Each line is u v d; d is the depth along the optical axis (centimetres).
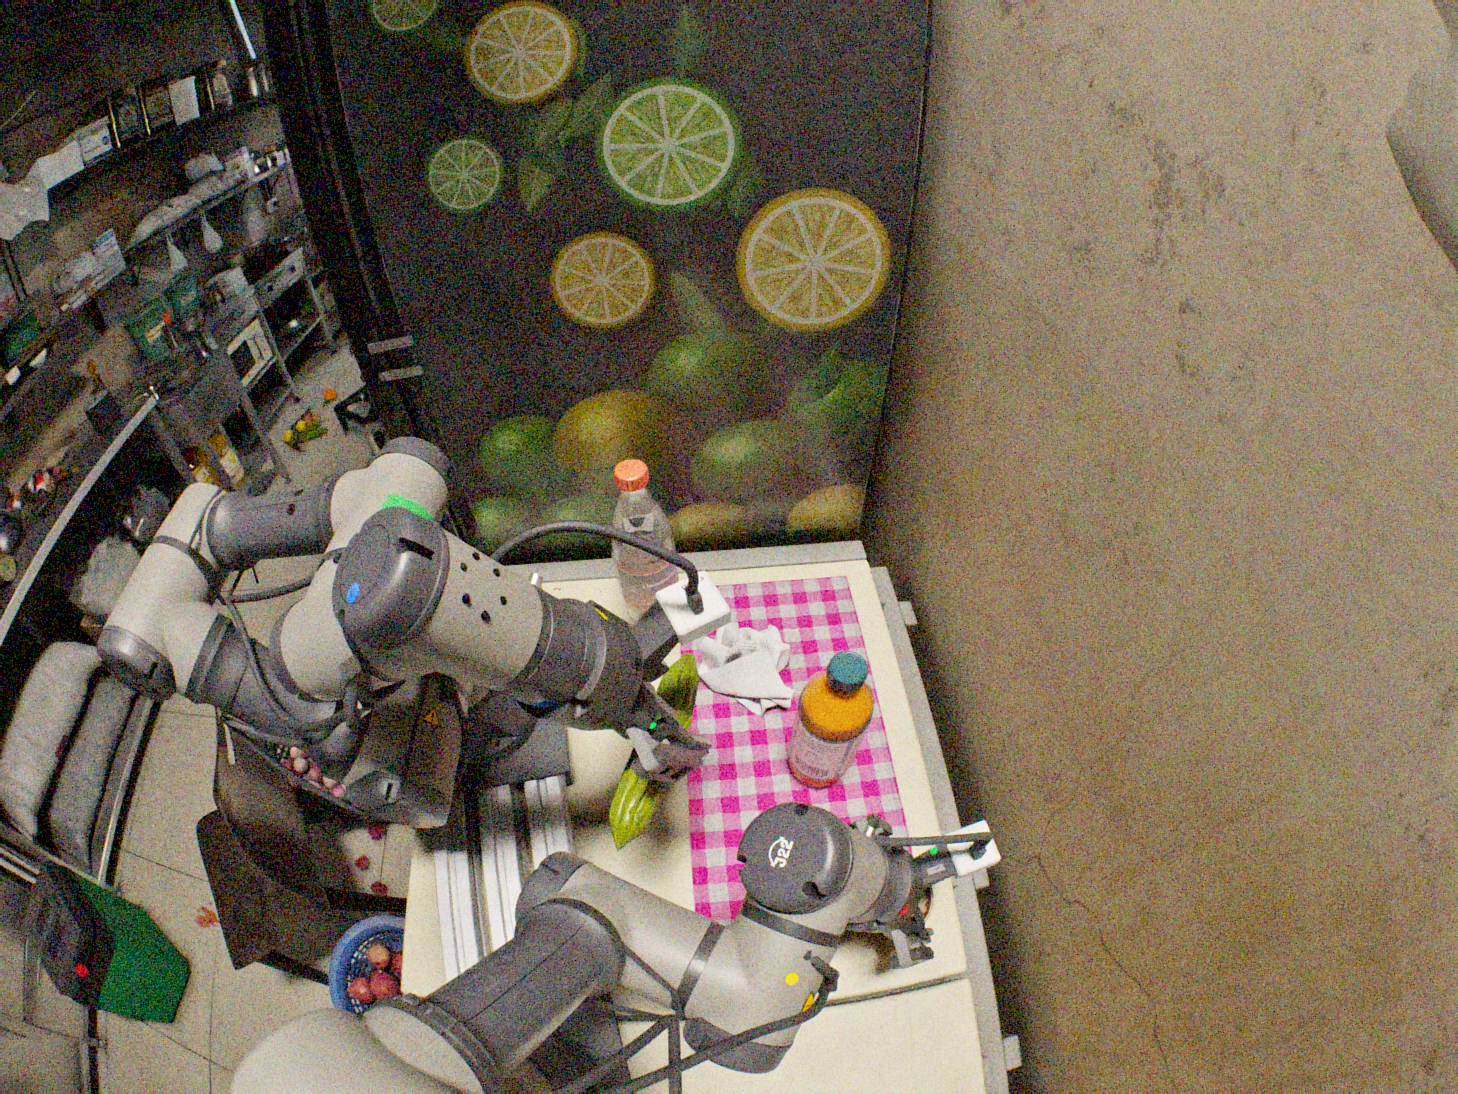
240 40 188.7
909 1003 44.4
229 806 61.5
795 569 82.9
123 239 159.3
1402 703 12.6
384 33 33.0
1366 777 14.2
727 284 57.3
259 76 202.0
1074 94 31.1
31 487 112.6
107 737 123.3
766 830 29.6
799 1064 41.2
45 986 50.1
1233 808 24.5
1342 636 17.4
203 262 227.6
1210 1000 20.9
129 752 129.5
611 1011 42.2
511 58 37.7
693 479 77.2
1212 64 16.7
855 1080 39.4
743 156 47.1
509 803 57.1
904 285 57.9
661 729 39.6
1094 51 26.5
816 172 48.4
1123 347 35.0
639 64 39.7
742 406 69.1
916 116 43.6
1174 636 32.2
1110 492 39.3
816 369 65.7
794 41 38.5
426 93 38.7
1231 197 20.4
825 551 84.7
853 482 79.3
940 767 68.1
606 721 34.5
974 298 57.6
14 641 112.1
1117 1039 29.2
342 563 23.6
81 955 57.0
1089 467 41.8
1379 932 9.6
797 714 53.7
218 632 32.6
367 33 32.5
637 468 58.9
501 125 42.5
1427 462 11.2
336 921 116.1
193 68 160.8
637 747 35.9
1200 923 24.7
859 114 43.8
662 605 36.7
